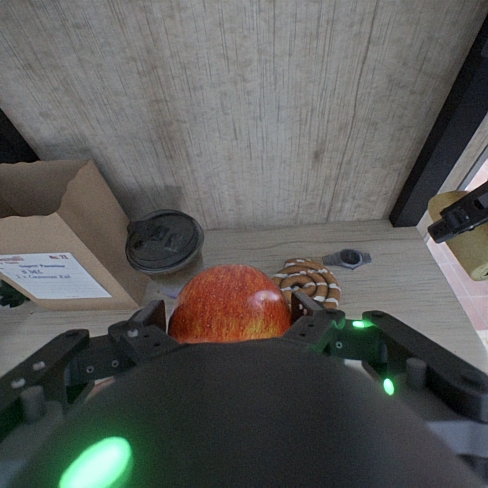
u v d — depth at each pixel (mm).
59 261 304
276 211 457
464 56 283
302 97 313
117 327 114
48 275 328
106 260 325
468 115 306
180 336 143
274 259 438
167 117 329
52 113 324
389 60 285
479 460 65
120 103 316
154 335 92
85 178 298
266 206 448
